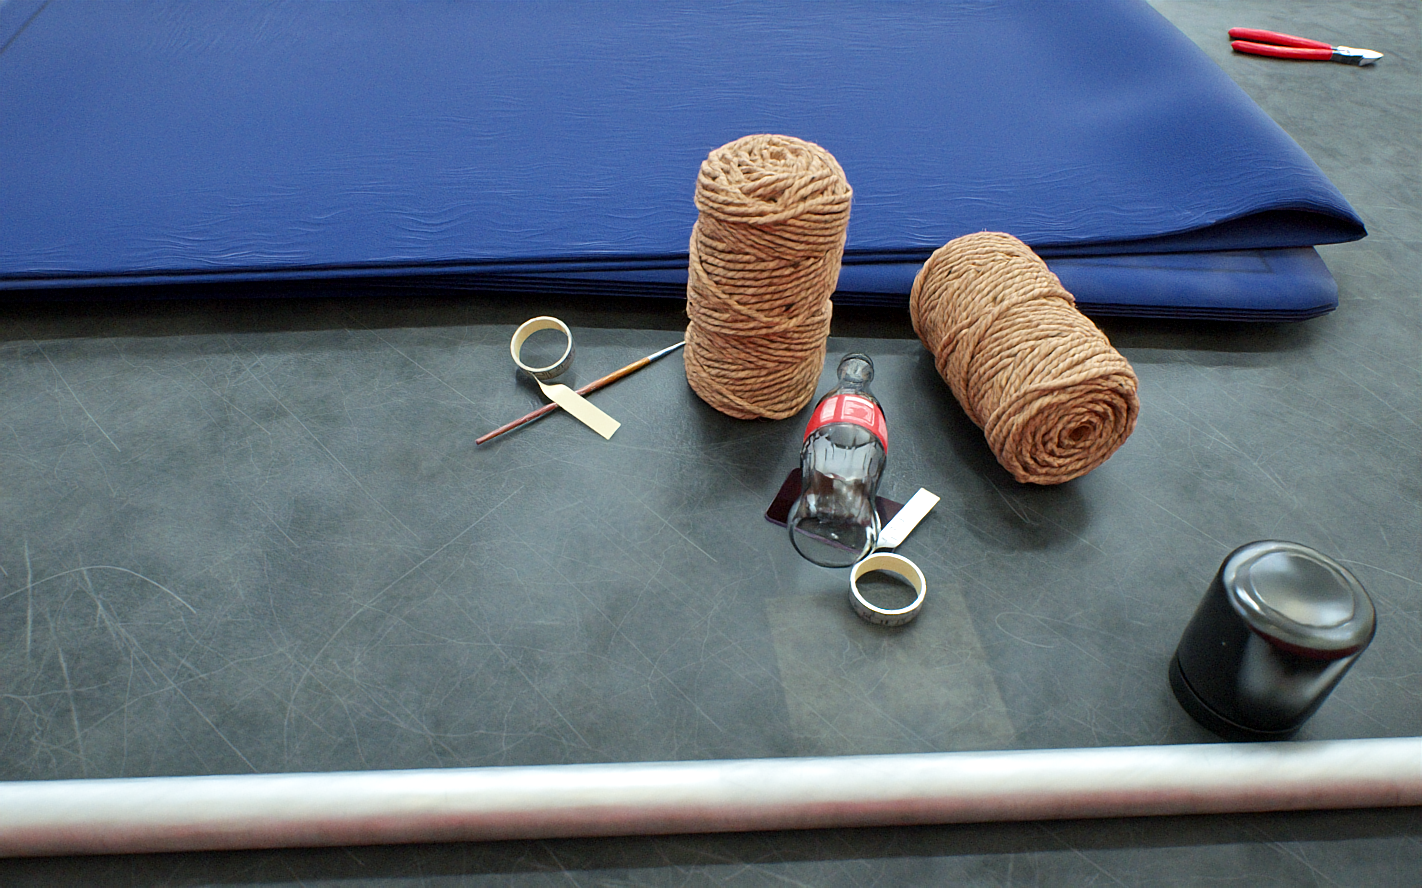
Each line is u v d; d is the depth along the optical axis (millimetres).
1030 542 662
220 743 540
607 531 652
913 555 650
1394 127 1087
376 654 582
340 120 915
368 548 634
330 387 734
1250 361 802
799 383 719
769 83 1003
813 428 664
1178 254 846
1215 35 1233
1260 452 730
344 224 804
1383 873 519
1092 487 699
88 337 760
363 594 610
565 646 591
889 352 790
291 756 536
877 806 505
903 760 517
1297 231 869
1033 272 707
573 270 790
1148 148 907
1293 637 511
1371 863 522
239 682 565
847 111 970
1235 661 535
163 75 958
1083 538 666
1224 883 511
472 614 604
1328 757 526
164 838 481
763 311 670
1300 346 818
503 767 511
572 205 835
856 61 1046
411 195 835
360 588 613
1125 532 672
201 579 612
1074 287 808
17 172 831
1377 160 1035
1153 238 853
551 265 788
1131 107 955
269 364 748
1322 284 825
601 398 739
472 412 723
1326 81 1158
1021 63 1058
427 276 783
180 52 992
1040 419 640
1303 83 1152
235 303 795
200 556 624
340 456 687
